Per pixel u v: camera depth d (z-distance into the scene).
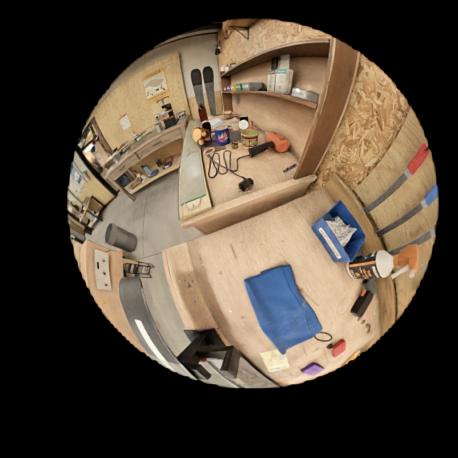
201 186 0.366
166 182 1.613
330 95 0.129
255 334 0.147
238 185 0.374
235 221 0.480
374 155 0.167
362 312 0.099
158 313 0.529
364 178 0.233
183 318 0.152
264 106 0.514
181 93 0.909
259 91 0.324
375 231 0.202
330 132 0.246
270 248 0.283
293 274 0.222
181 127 1.030
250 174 0.425
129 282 0.068
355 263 0.198
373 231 0.207
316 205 0.355
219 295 0.211
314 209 0.347
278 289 0.215
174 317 0.571
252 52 0.245
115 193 1.409
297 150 0.469
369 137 0.157
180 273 0.230
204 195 0.347
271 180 0.410
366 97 0.083
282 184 0.401
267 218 0.330
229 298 0.208
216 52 0.394
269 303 0.200
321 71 0.122
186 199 0.337
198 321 0.156
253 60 0.220
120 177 1.917
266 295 0.212
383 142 0.118
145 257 0.925
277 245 0.287
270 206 0.506
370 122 0.126
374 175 0.182
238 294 0.216
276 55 0.145
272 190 0.385
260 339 0.136
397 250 0.095
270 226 0.317
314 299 0.196
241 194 0.374
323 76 0.134
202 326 0.148
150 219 1.223
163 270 0.883
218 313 0.181
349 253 0.217
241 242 0.291
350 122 0.191
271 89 0.307
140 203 1.368
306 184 0.477
